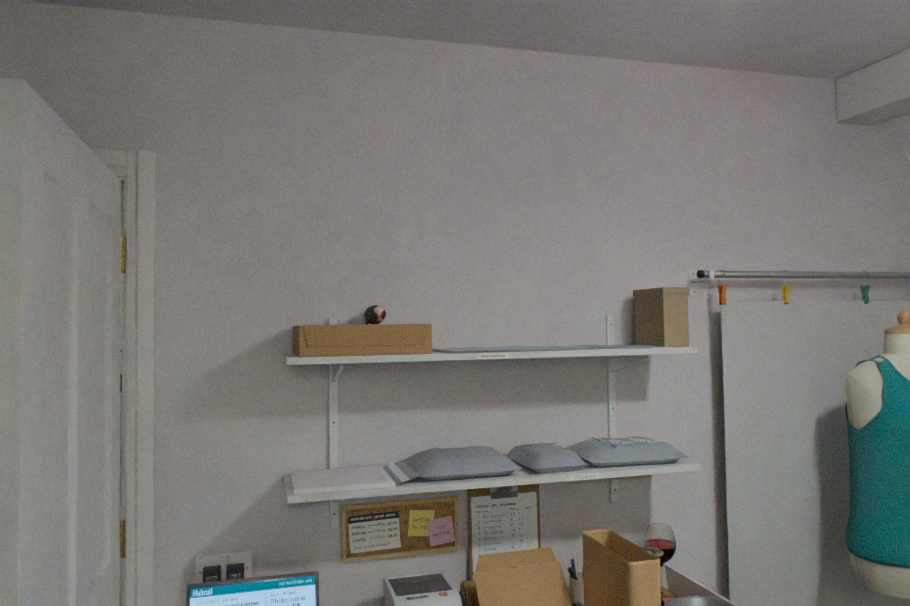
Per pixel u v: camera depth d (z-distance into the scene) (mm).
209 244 1942
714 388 2350
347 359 1762
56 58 1859
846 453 2379
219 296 1943
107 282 1757
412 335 1809
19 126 1109
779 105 2468
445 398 2102
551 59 2241
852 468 2073
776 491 2296
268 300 1978
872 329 2426
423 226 2106
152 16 1927
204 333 1929
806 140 2492
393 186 2087
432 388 2093
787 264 2449
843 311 2400
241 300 1958
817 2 1917
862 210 2545
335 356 1758
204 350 1927
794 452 2320
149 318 1876
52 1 1846
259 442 1955
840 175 2525
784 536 2296
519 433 2160
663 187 2330
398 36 2102
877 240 2557
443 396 2101
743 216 2409
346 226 2045
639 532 2254
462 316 2127
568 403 2208
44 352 1254
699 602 1884
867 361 2076
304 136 2024
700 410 2332
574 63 2262
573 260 2233
